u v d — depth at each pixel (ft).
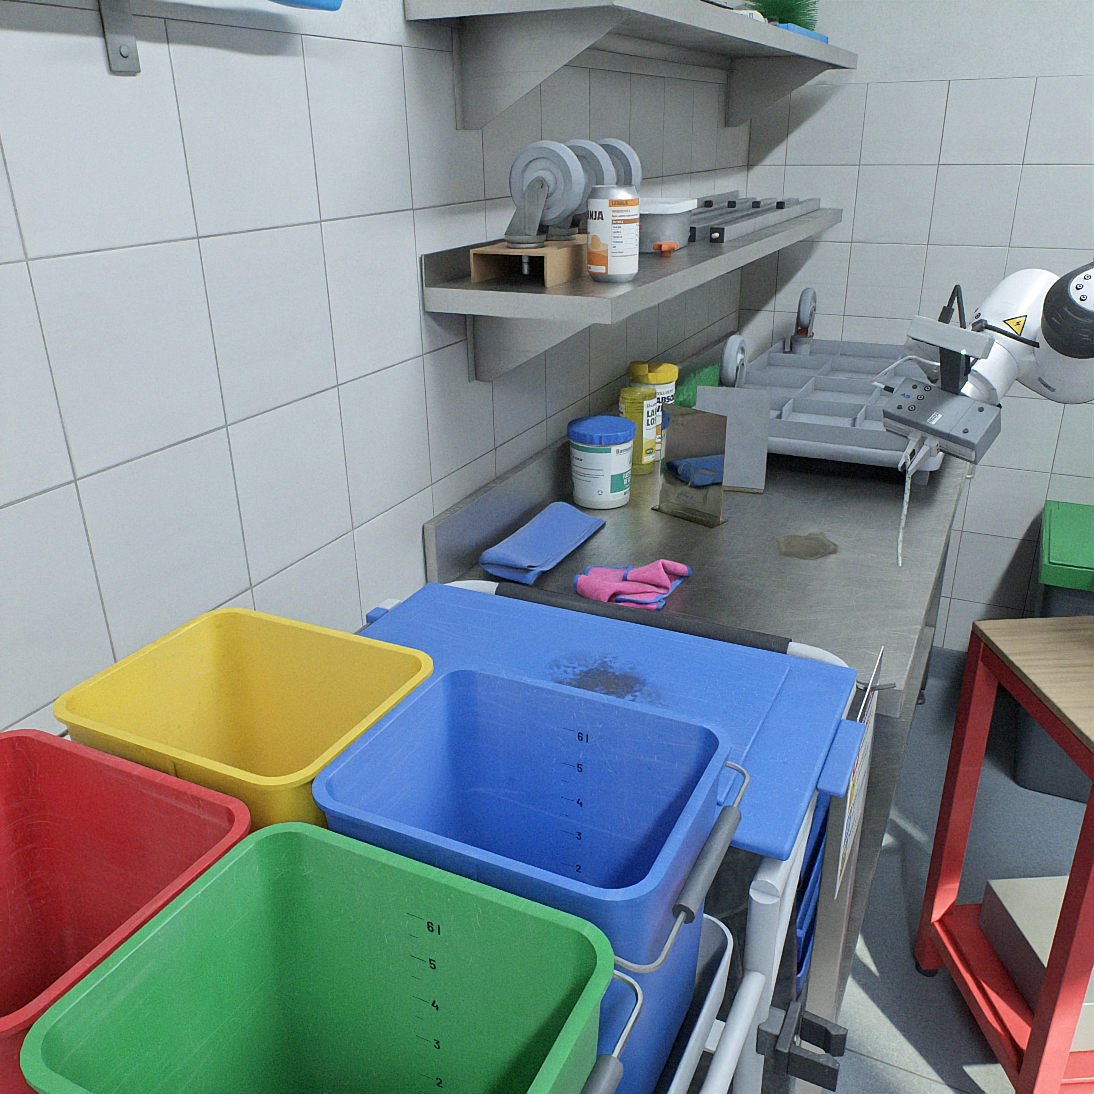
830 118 7.650
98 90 2.555
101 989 1.433
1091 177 7.038
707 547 4.855
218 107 2.925
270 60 3.084
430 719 2.192
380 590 4.135
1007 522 8.170
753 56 7.140
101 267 2.648
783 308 8.345
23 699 2.646
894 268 7.841
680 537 4.980
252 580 3.400
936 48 7.169
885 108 7.458
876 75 7.403
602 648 3.083
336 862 1.709
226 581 3.285
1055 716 4.316
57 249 2.522
